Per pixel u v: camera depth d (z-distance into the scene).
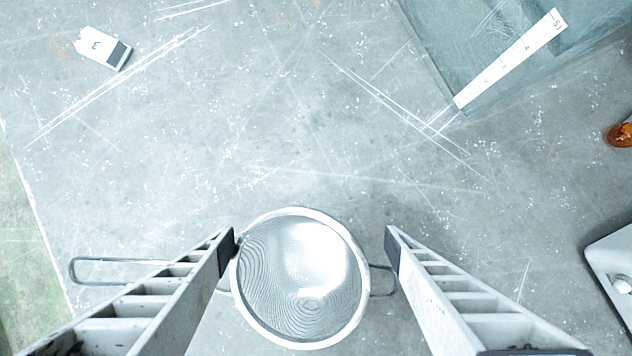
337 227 0.132
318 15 0.295
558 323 0.254
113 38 0.297
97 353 0.081
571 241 0.262
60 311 1.123
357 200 0.273
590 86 0.276
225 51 0.294
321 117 0.283
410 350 0.256
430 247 0.266
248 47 0.294
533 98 0.277
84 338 0.079
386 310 0.261
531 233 0.264
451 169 0.273
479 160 0.273
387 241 0.149
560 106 0.275
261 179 0.278
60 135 0.291
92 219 0.280
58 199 0.284
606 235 0.261
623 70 0.277
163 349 0.081
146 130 0.288
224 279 0.269
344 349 0.259
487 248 0.264
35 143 0.291
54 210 0.283
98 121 0.291
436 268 0.113
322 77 0.287
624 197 0.264
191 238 0.275
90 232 0.279
